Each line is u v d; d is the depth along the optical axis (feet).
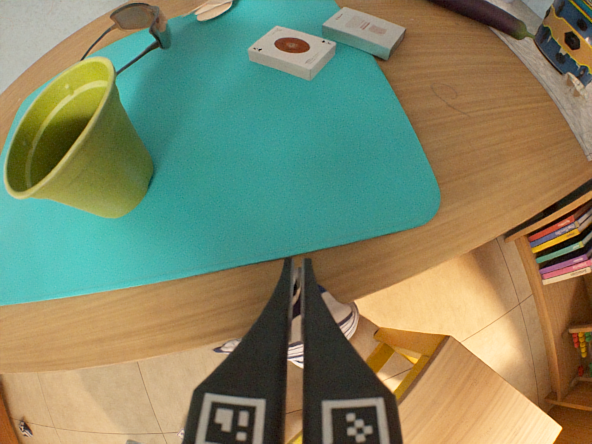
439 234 0.550
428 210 0.552
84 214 0.585
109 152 0.407
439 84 0.685
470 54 0.741
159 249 0.549
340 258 0.544
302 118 0.633
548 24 0.633
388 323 2.325
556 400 1.639
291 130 0.624
